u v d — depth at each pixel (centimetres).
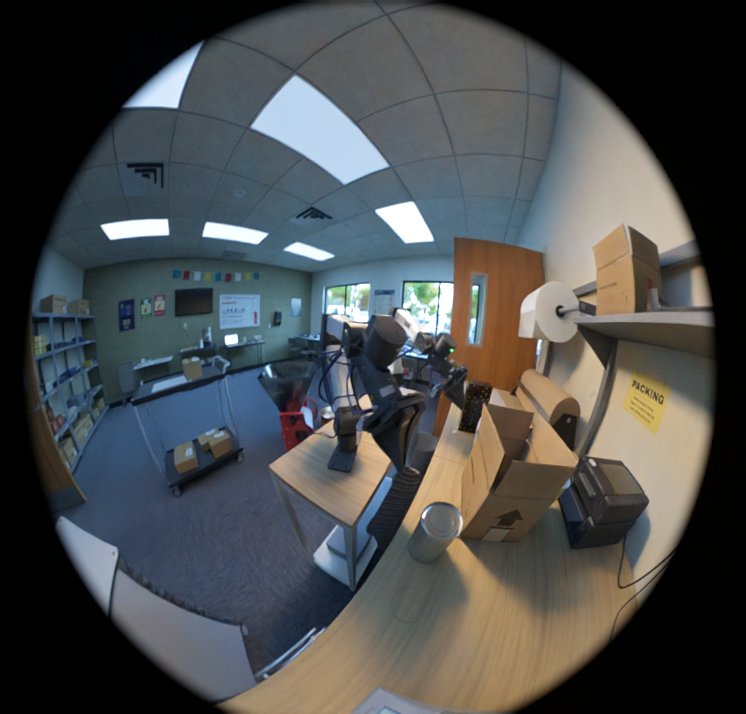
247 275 342.4
